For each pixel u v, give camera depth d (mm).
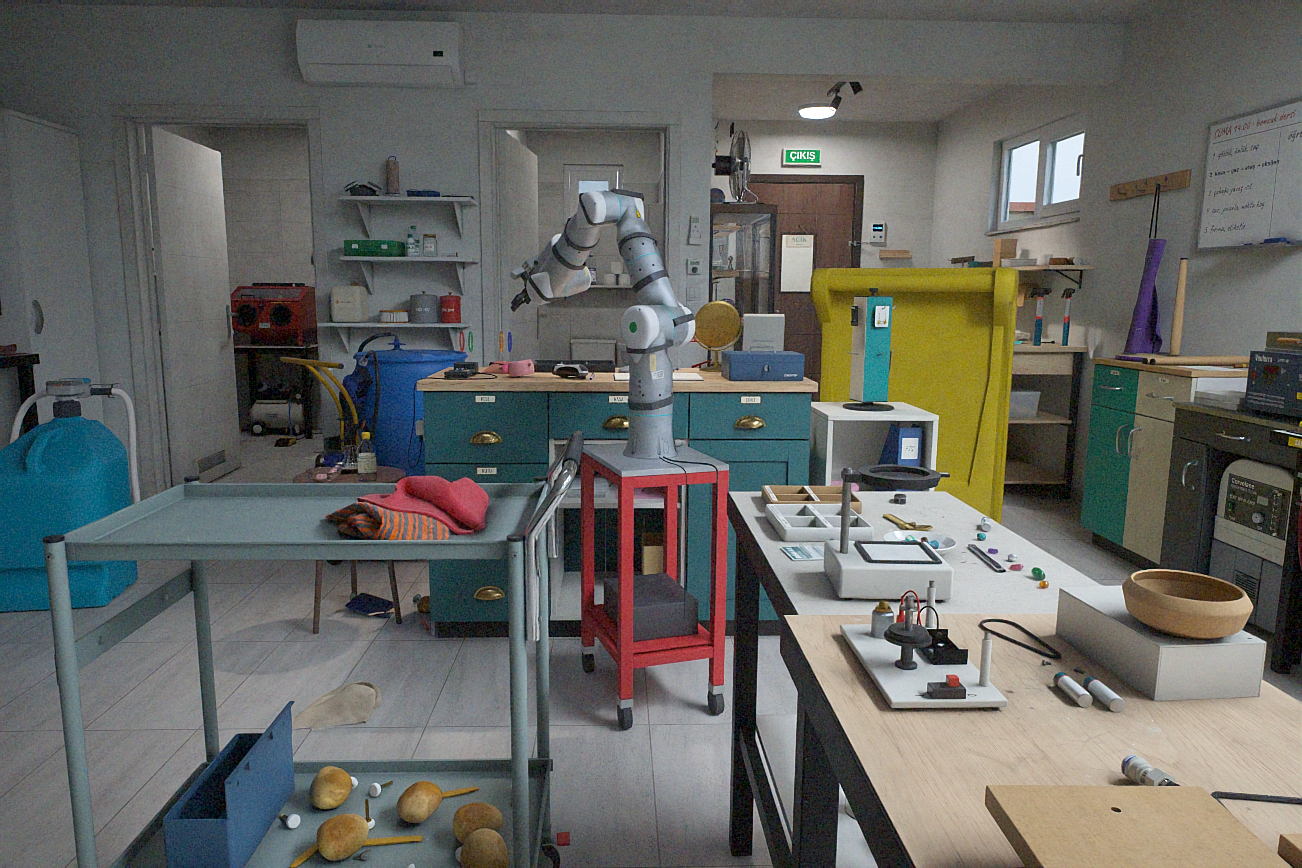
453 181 4703
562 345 7589
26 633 3063
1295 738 775
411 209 4718
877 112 7010
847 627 994
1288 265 3550
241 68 4575
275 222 7342
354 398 3792
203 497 1644
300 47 4377
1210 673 845
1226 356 3717
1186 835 554
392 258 4513
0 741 2331
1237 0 3844
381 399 3812
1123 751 750
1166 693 844
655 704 2568
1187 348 4176
